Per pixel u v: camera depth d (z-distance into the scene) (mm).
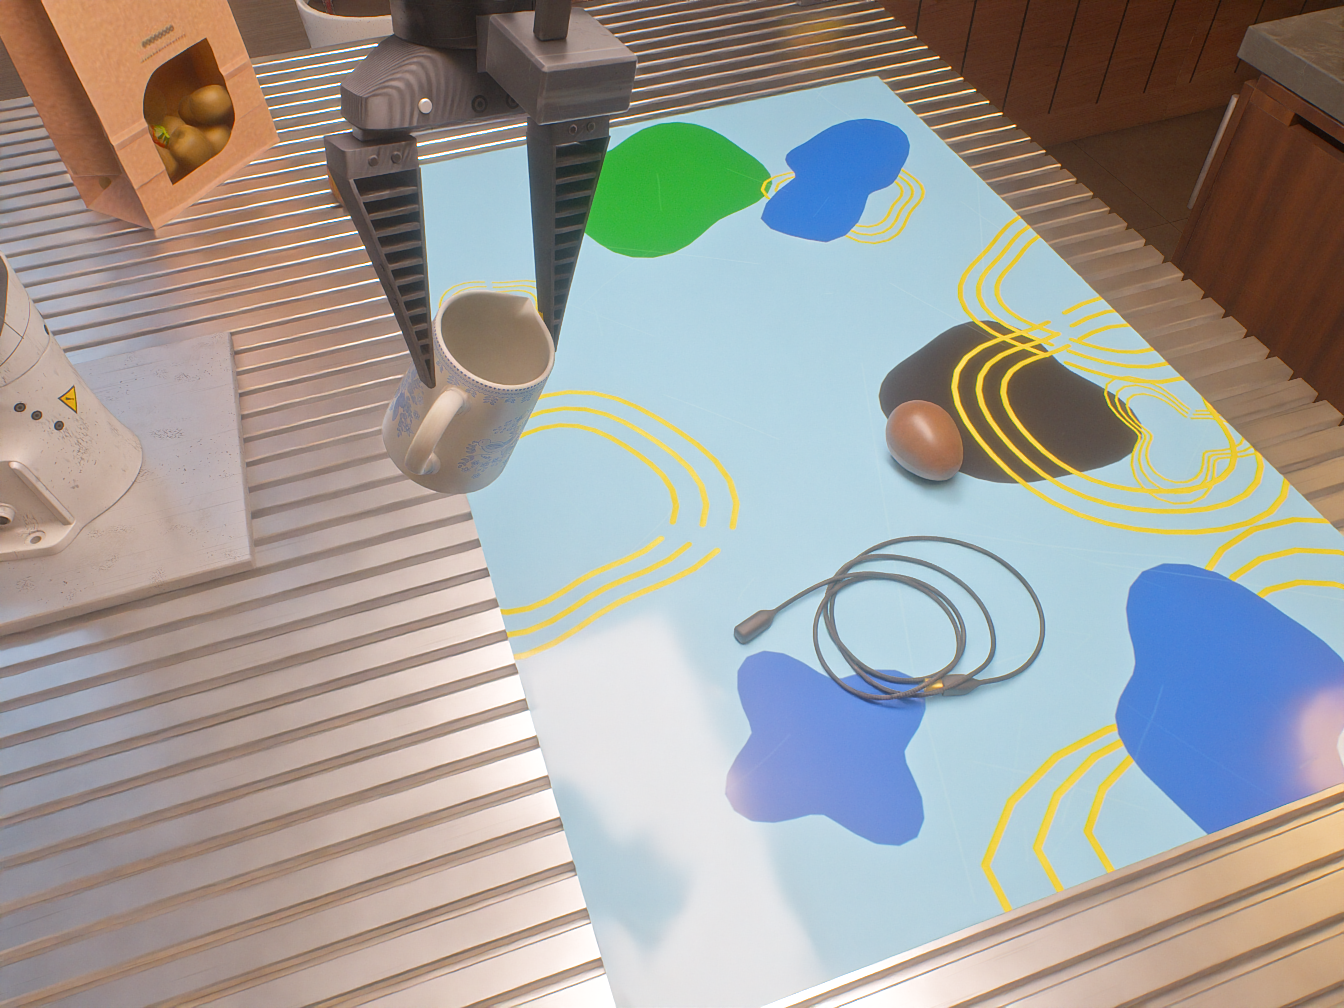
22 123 1351
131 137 1120
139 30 1093
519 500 898
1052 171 1235
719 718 754
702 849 690
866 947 646
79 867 692
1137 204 2636
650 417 963
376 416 973
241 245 1159
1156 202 2640
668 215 1179
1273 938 645
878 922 656
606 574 843
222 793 726
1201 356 1003
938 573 837
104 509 880
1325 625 796
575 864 685
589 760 735
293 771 736
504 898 684
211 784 729
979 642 792
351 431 960
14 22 1055
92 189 1200
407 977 649
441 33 417
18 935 663
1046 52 2601
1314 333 1317
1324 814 710
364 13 2110
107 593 824
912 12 2389
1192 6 2656
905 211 1174
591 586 836
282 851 696
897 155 1252
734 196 1201
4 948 658
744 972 638
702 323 1051
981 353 1011
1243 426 939
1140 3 2593
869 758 731
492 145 1293
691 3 1554
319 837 702
